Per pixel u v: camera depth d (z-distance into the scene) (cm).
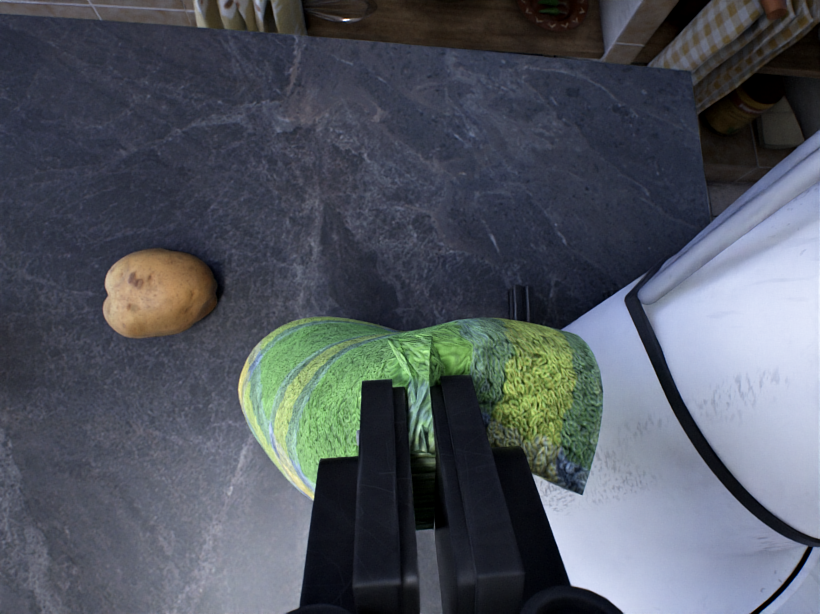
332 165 52.5
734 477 17.4
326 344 18.8
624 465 20.3
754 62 93.7
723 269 18.2
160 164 50.6
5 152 49.1
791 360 15.7
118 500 43.7
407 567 5.9
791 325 15.7
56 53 51.9
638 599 22.7
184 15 94.6
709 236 17.1
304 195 51.5
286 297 49.1
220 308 48.2
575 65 58.5
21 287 46.6
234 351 47.5
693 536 19.9
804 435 15.7
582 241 53.8
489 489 6.6
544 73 57.8
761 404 16.3
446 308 50.6
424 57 56.5
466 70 56.7
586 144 56.4
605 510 21.6
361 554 5.8
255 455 45.8
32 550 42.2
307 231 50.7
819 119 148.1
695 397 17.8
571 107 57.2
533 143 55.7
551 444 10.6
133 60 52.6
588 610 5.6
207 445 45.5
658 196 56.0
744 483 17.4
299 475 16.1
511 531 6.1
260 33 54.9
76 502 43.3
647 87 58.9
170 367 46.6
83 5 91.8
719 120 148.1
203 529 44.0
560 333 12.8
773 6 65.8
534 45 105.1
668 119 58.3
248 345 47.8
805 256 15.9
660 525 20.3
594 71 58.6
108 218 48.9
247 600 43.2
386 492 6.6
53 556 42.3
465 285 51.3
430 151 54.1
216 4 86.4
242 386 25.6
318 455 13.1
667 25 110.1
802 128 154.0
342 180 52.3
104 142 50.4
